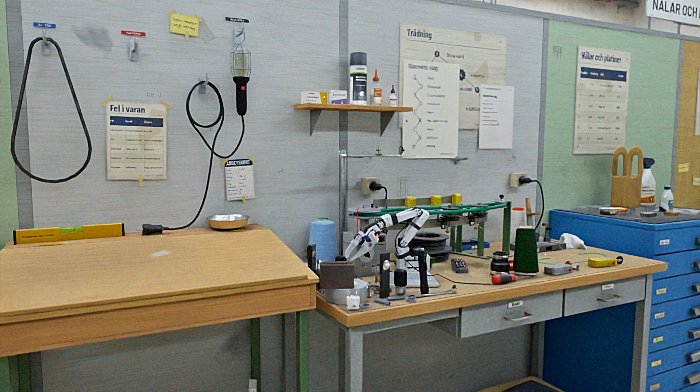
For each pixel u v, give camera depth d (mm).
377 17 2160
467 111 2411
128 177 1772
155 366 1879
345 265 1557
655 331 2299
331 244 1997
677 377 2411
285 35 1987
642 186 2876
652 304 2287
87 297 1279
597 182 2879
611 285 2037
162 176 1822
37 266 1421
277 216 2040
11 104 1608
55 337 1222
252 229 1863
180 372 1923
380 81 2194
